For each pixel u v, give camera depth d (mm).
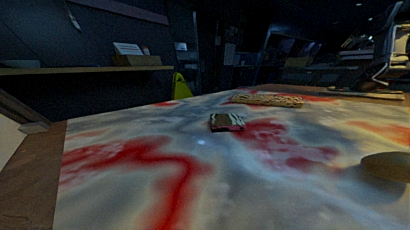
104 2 889
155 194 119
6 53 726
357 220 96
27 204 114
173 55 1514
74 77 983
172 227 94
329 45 5653
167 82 1648
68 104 1038
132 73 1278
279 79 1949
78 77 1000
